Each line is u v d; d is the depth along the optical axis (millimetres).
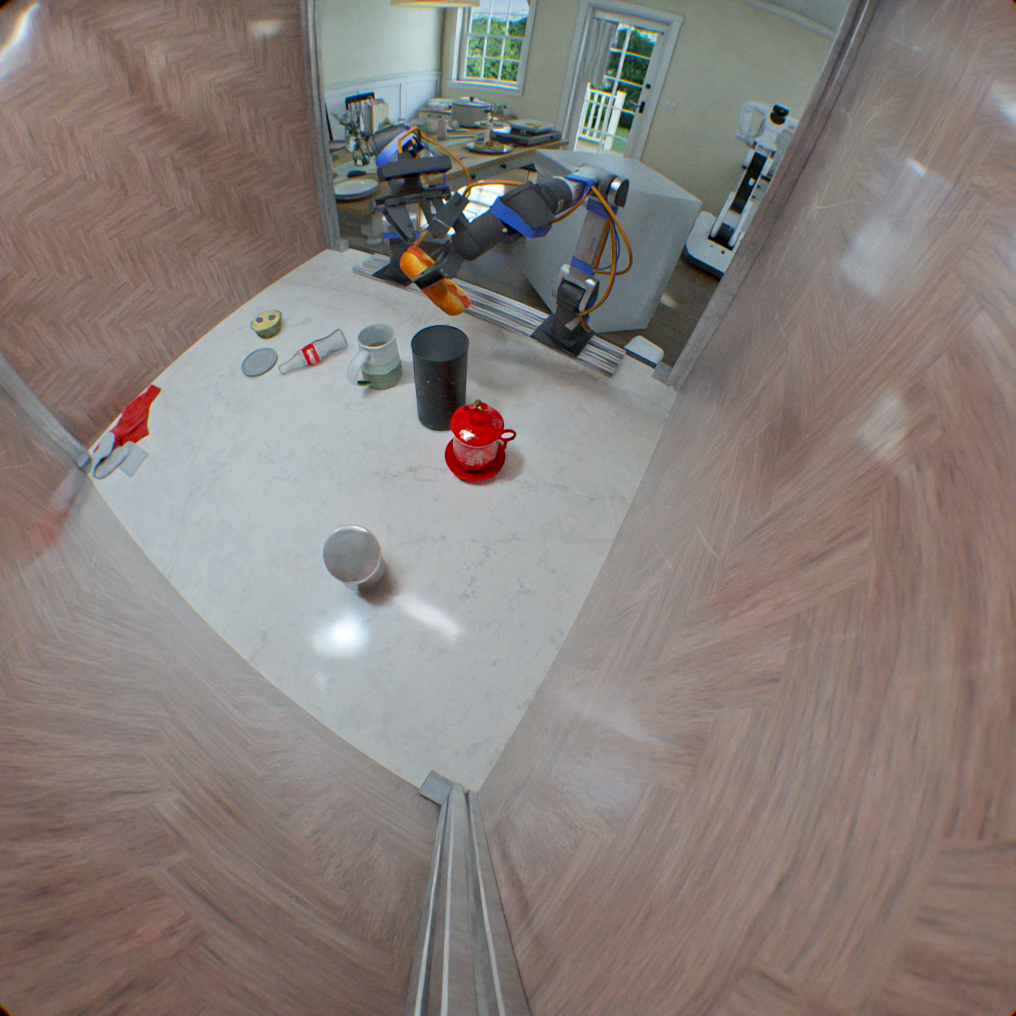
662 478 590
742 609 173
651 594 338
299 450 772
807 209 338
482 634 655
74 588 243
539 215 495
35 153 207
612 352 1001
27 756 72
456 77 3118
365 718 568
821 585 121
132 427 732
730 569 209
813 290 248
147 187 496
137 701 201
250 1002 52
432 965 107
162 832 111
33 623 146
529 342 991
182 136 480
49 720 102
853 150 209
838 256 210
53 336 480
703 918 70
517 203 485
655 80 2375
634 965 73
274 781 260
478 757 562
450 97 3336
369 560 582
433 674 615
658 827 125
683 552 313
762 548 183
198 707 280
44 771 75
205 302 851
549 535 752
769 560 170
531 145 1983
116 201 450
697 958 59
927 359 95
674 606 267
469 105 1966
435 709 590
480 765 557
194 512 679
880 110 148
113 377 692
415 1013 78
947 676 52
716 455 355
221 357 873
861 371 145
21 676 103
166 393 804
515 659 642
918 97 87
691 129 2646
